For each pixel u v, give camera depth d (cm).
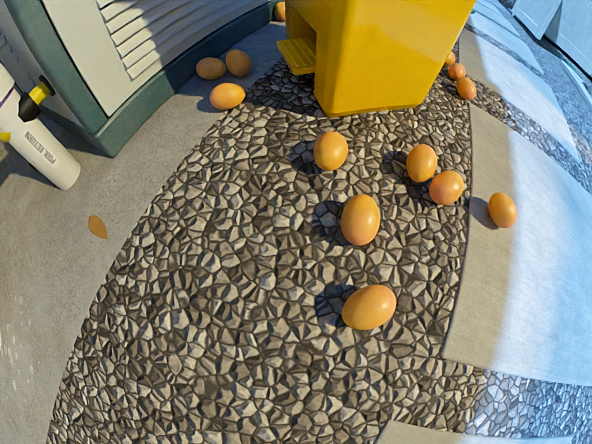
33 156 21.5
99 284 25.0
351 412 20.8
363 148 34.4
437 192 28.6
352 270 27.4
